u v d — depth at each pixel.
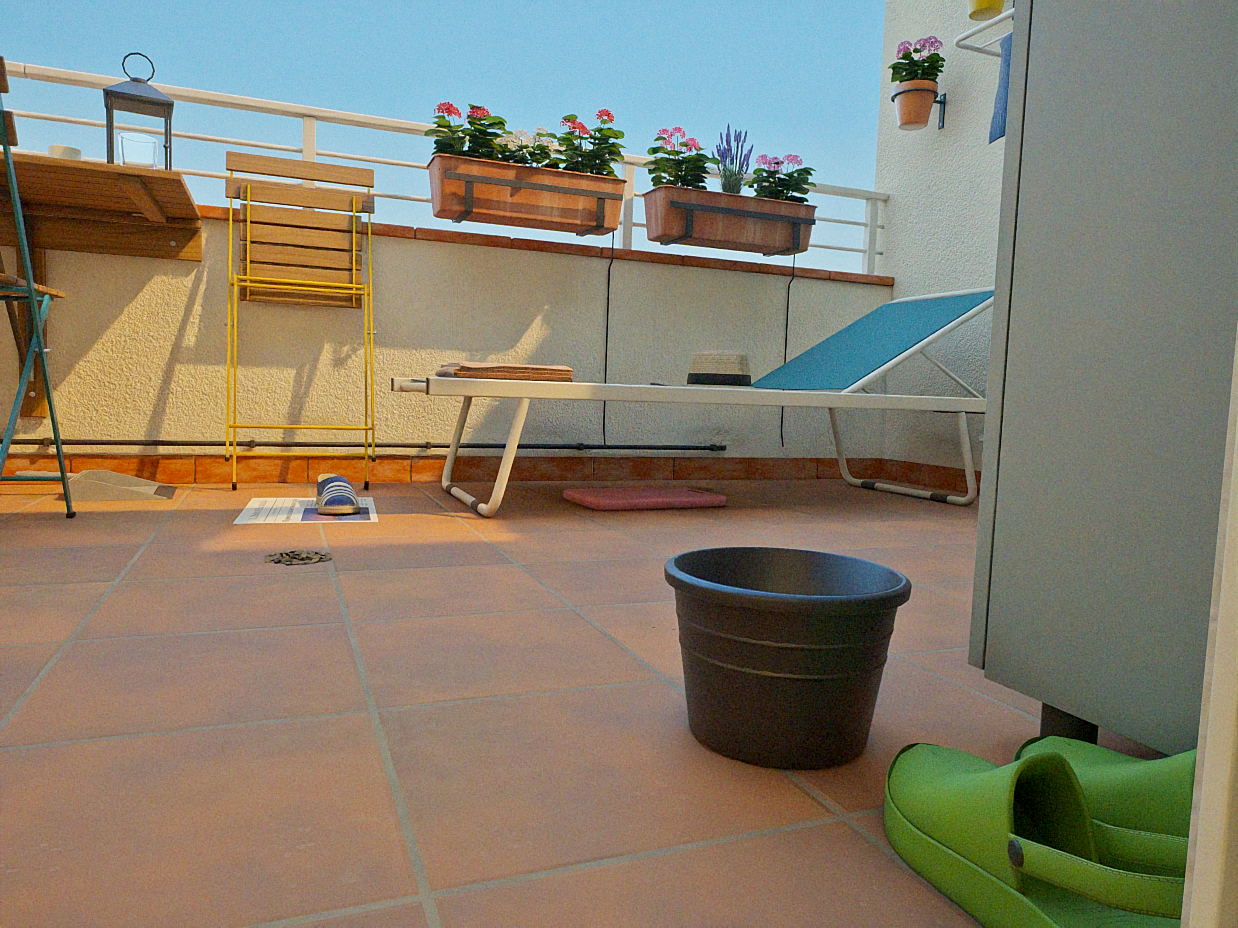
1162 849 0.453
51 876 0.501
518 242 2.635
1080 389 0.654
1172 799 0.518
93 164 1.759
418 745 0.701
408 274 2.539
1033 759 0.485
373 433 2.333
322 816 0.582
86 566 1.306
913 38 3.099
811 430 3.127
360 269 2.425
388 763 0.666
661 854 0.549
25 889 0.488
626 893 0.505
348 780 0.635
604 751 0.703
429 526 1.787
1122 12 0.622
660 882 0.517
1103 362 0.636
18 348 2.083
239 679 0.840
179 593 1.164
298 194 2.368
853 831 0.587
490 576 1.336
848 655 0.661
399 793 0.618
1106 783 0.555
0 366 2.179
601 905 0.492
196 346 2.344
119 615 1.048
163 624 1.016
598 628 1.066
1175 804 0.516
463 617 1.094
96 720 0.729
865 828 0.592
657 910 0.489
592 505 2.118
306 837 0.554
